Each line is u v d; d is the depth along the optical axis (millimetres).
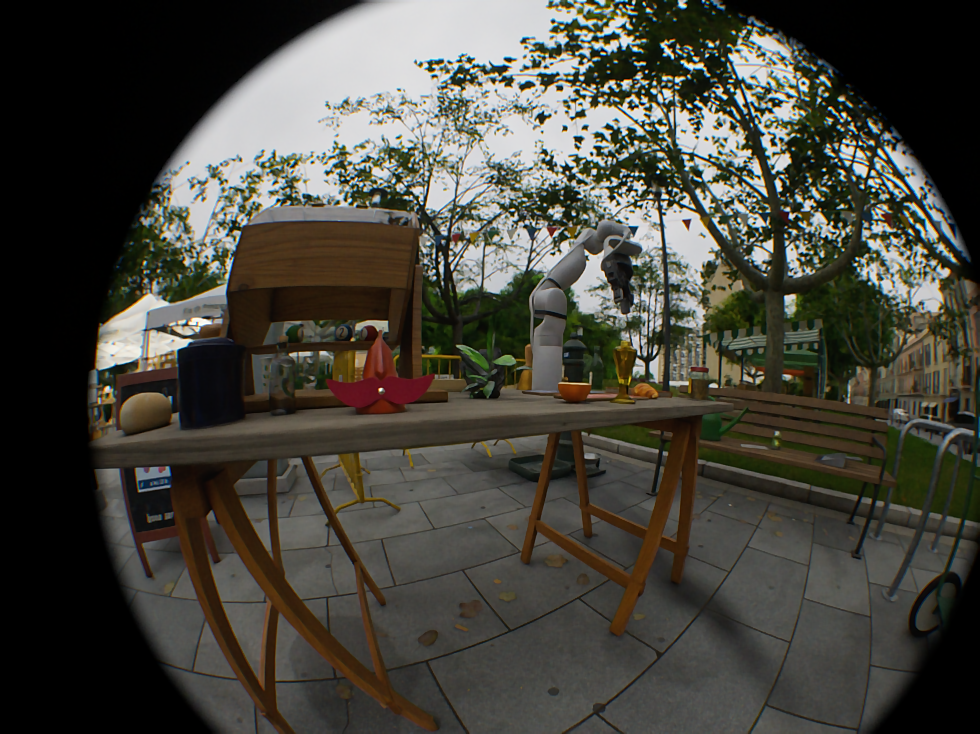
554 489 2073
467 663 603
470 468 2472
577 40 1467
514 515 1633
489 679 553
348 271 311
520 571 1102
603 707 460
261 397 286
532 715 440
